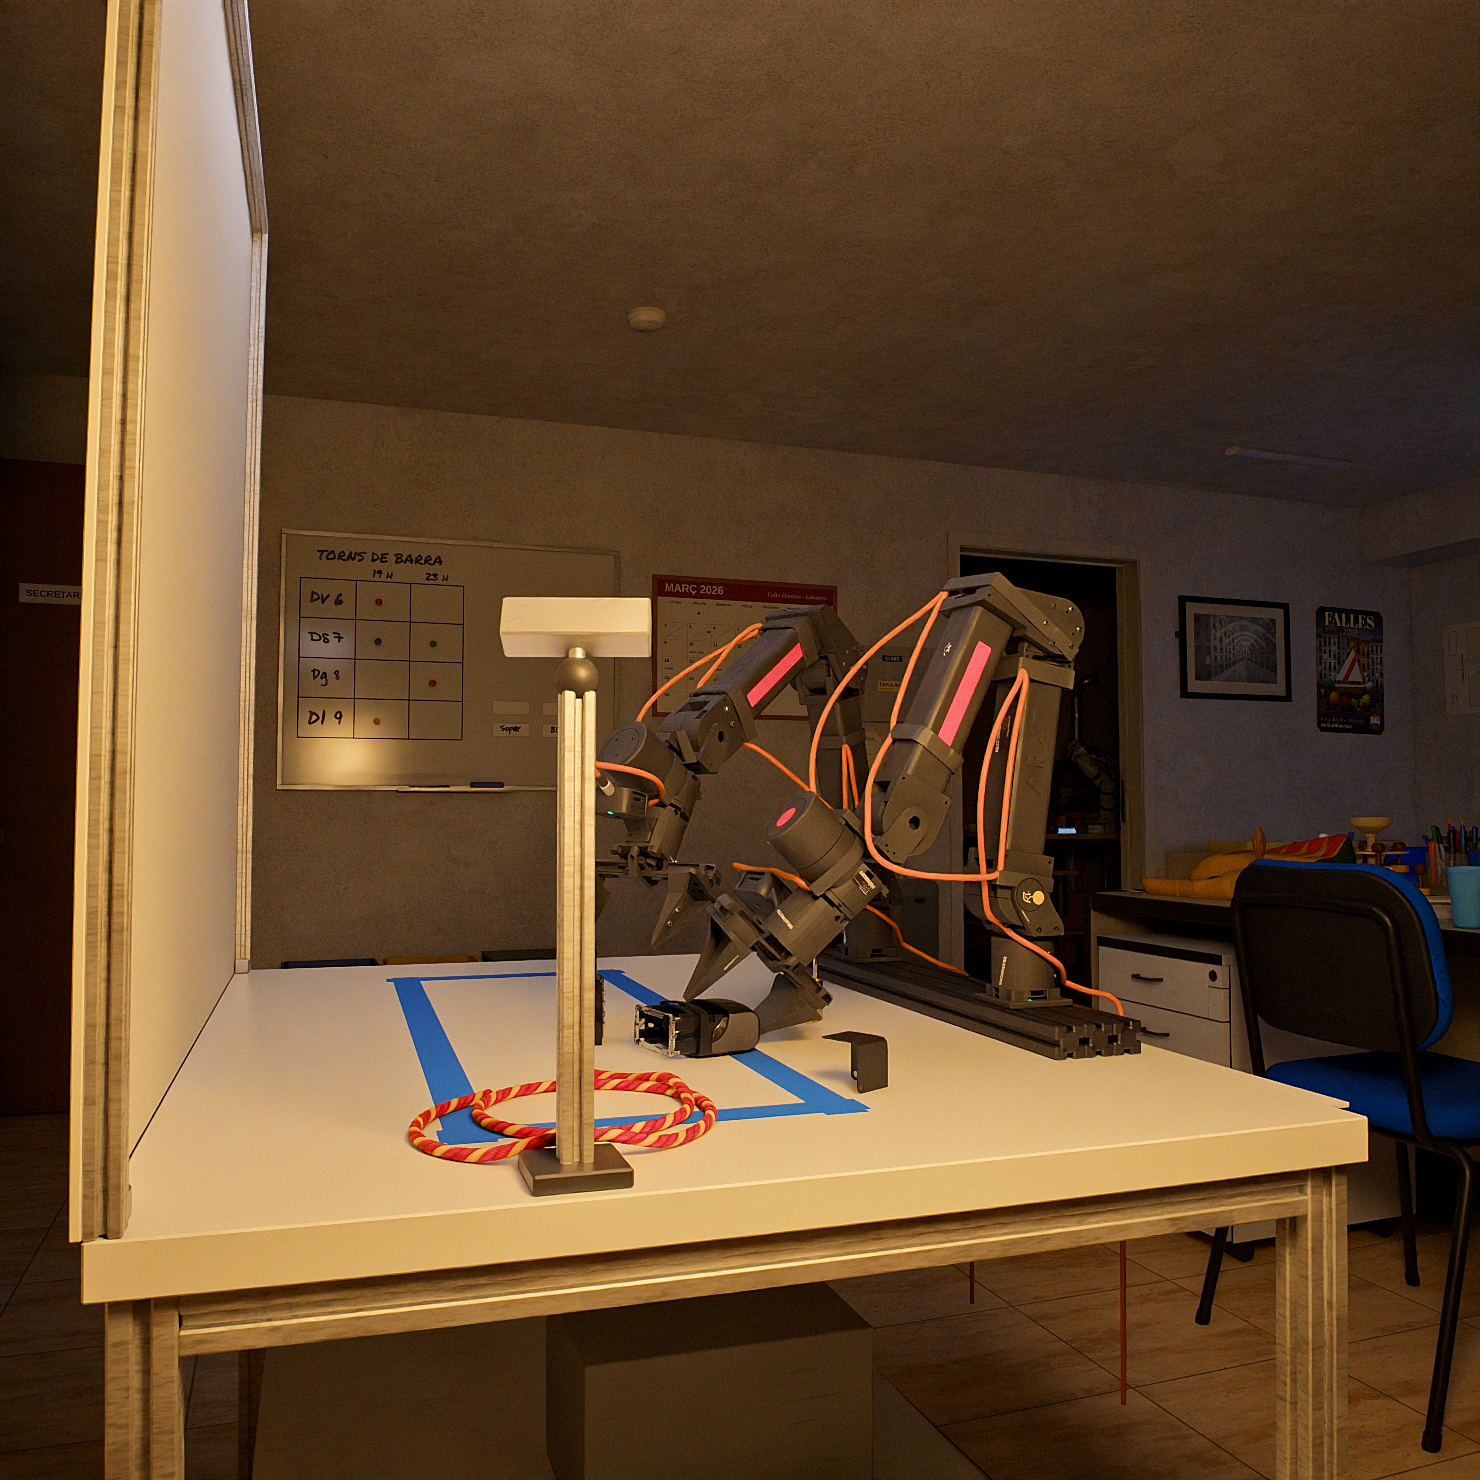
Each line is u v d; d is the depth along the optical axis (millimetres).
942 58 2354
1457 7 2171
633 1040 1198
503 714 4501
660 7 2201
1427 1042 1895
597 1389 1166
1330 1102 945
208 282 1177
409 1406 1461
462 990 1522
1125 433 4759
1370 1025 1962
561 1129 740
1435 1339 2150
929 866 5058
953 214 2990
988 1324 2247
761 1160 789
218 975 1431
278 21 2229
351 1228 672
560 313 3600
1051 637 1213
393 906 4349
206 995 1290
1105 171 2778
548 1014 1347
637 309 3558
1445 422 4585
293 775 4250
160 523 894
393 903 4350
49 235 3065
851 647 1514
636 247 3172
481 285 3401
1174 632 5524
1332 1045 2606
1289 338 3772
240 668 1704
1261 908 2155
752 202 2933
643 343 3838
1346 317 3602
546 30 2267
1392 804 5907
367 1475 1306
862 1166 776
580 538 4639
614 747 1290
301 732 4265
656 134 2630
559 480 4623
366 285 3394
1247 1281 2437
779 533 4909
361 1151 807
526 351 3902
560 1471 1275
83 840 641
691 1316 1280
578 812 757
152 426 844
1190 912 2593
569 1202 709
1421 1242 2638
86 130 2583
